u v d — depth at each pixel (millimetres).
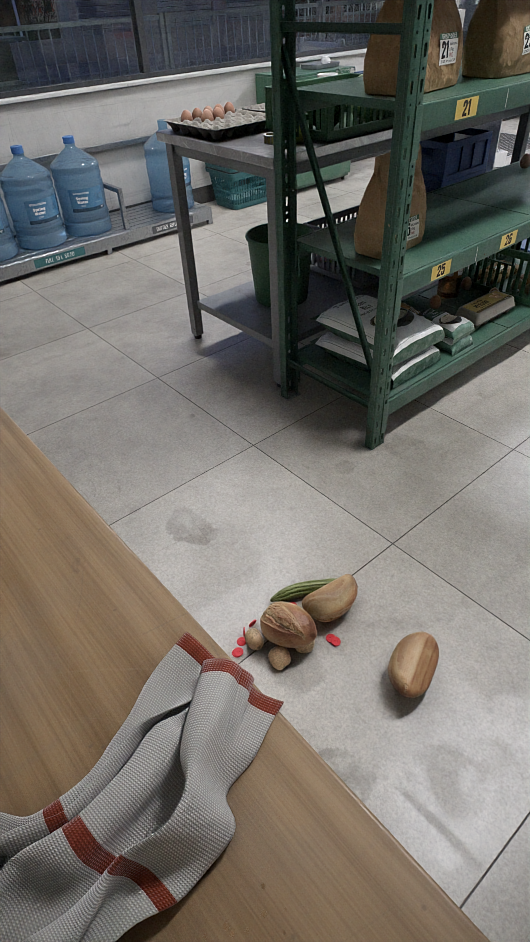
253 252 2172
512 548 1536
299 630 1257
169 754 276
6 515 439
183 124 1914
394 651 1236
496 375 2194
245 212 3870
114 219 3538
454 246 1702
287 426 1994
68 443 1967
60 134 3257
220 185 3880
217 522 1652
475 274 2374
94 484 1799
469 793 1081
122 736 285
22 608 372
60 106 3189
